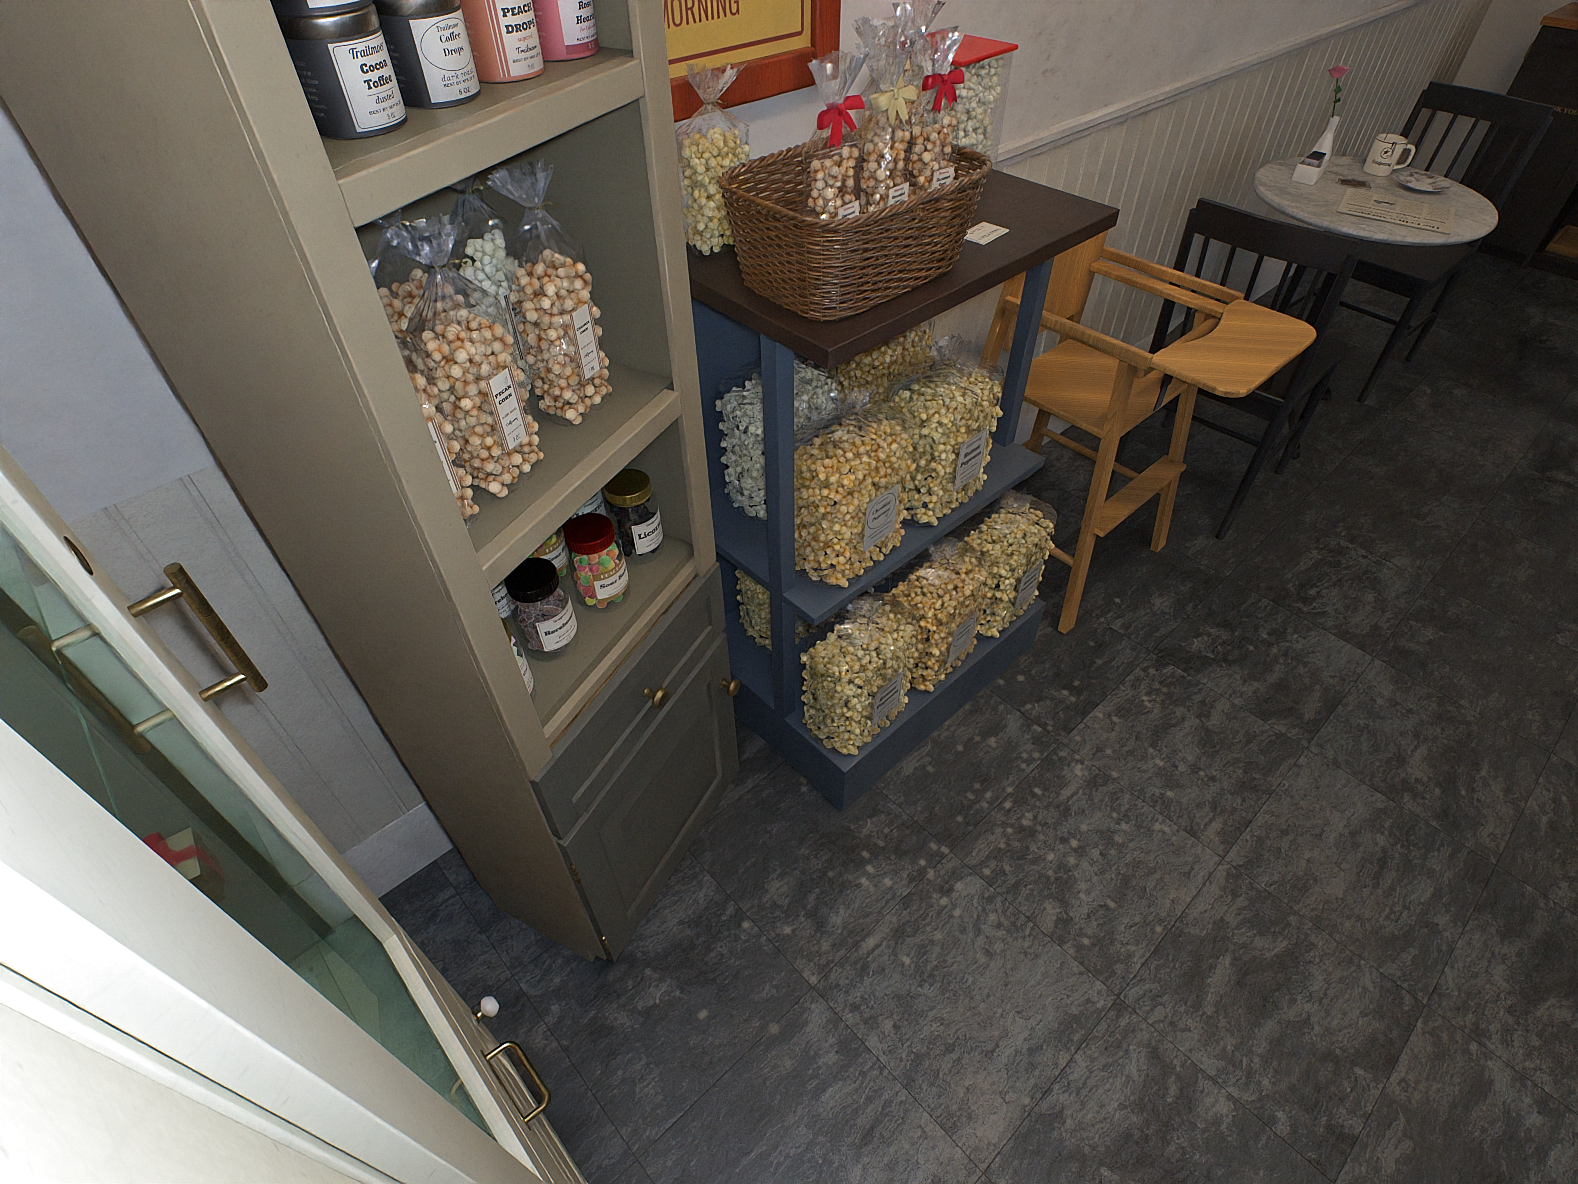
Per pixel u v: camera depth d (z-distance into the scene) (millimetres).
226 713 1247
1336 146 3259
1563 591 2279
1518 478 2638
